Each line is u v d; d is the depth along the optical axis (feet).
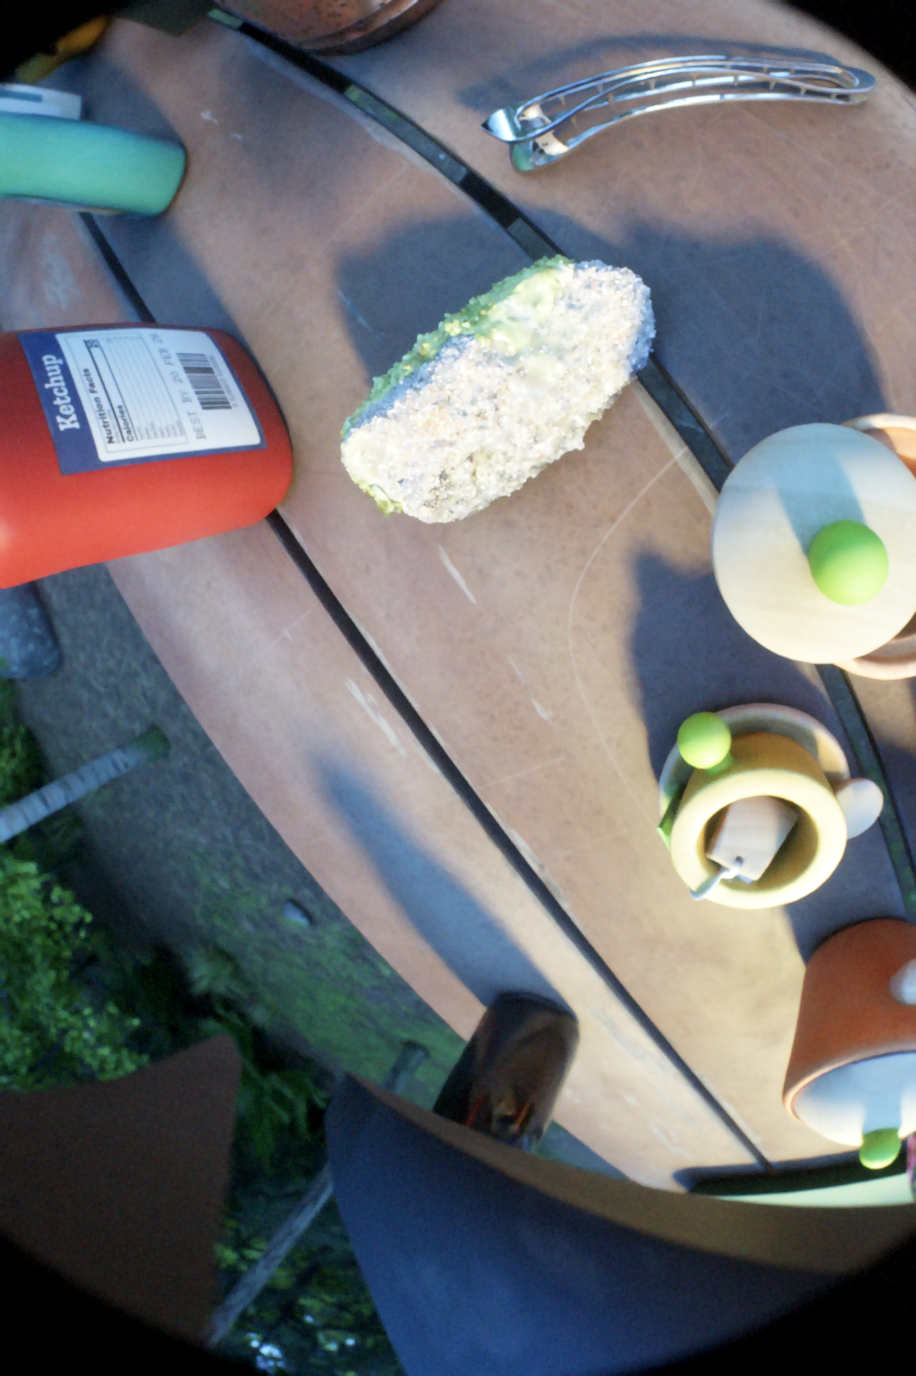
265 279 0.557
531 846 0.705
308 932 6.152
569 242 0.409
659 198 0.354
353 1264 8.114
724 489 0.309
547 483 0.519
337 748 0.801
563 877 0.701
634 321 0.373
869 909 0.507
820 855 0.400
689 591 0.495
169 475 0.469
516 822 0.700
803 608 0.287
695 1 0.212
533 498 0.531
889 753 0.445
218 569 0.779
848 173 0.258
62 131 0.329
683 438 0.449
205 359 0.529
